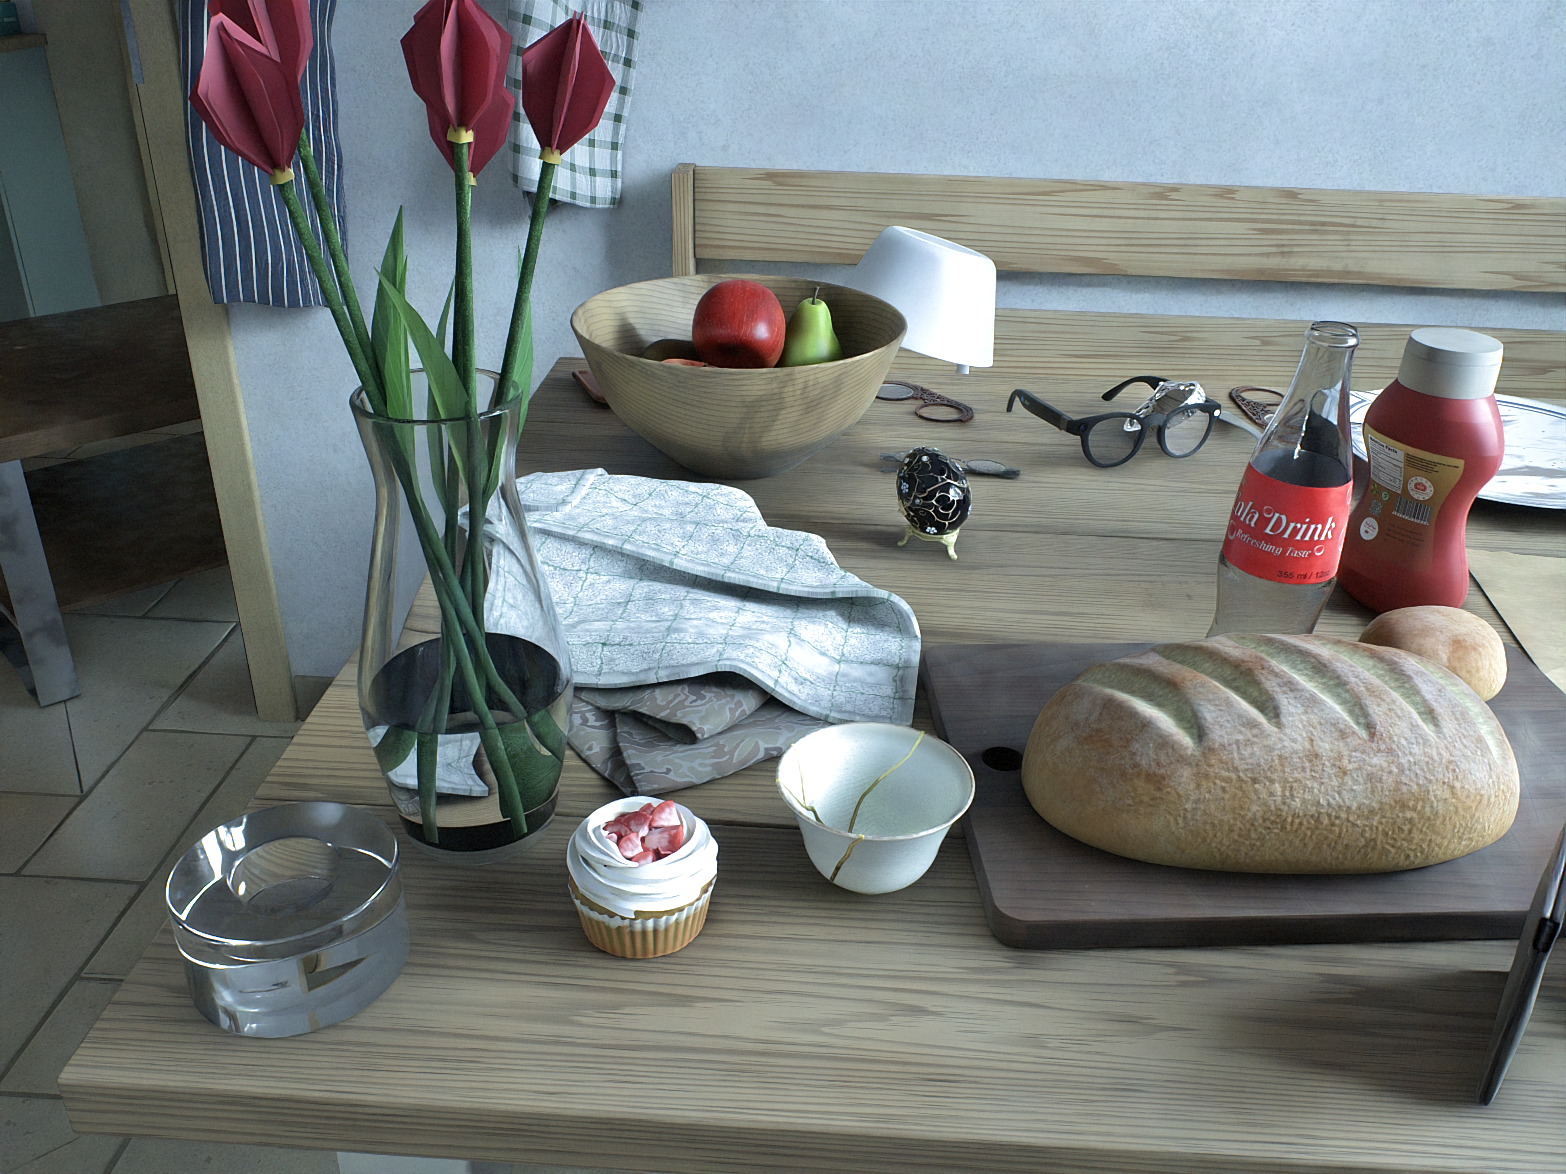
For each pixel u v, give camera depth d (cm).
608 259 171.1
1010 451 110.7
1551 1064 53.2
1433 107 157.0
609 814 58.5
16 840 179.4
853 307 110.6
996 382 126.4
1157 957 58.0
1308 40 154.4
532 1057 52.2
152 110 164.4
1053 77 157.9
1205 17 154.0
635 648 75.7
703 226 163.7
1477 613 87.2
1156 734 58.8
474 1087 50.9
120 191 350.9
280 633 198.9
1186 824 58.4
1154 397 114.3
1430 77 155.5
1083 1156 49.4
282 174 46.9
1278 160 160.7
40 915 166.7
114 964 159.5
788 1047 53.0
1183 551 94.5
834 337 106.8
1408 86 156.1
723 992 55.6
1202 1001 55.8
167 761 196.3
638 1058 52.3
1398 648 72.1
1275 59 155.6
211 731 203.5
